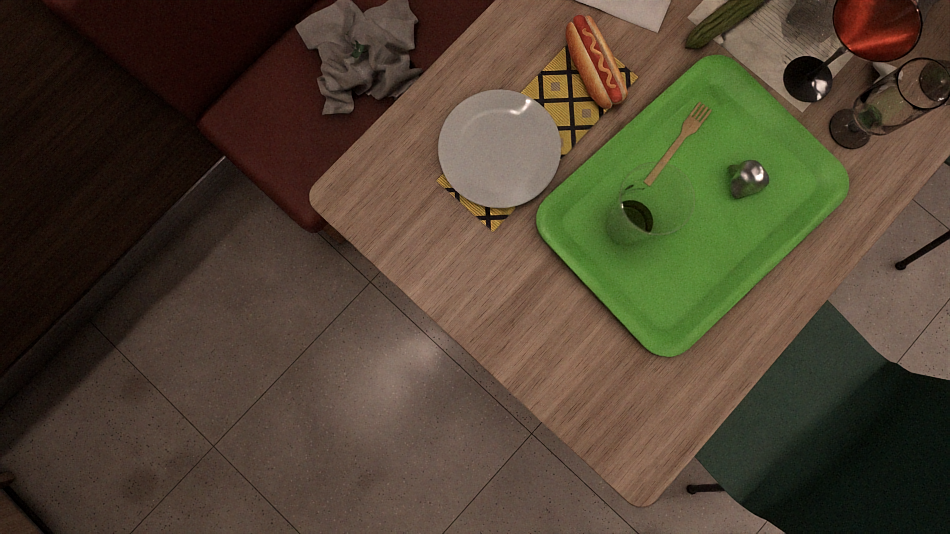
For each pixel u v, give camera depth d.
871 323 1.640
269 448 1.602
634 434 0.883
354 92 1.263
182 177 1.528
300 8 1.286
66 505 1.584
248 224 1.685
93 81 1.105
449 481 1.588
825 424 1.153
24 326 1.459
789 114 0.928
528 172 0.929
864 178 0.935
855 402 1.151
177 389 1.624
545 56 0.965
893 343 1.633
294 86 1.266
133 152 1.322
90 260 1.477
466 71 0.962
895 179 0.934
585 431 0.884
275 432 1.607
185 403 1.619
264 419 1.612
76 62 1.048
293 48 1.277
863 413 1.132
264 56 1.278
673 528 1.569
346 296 1.656
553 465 1.593
